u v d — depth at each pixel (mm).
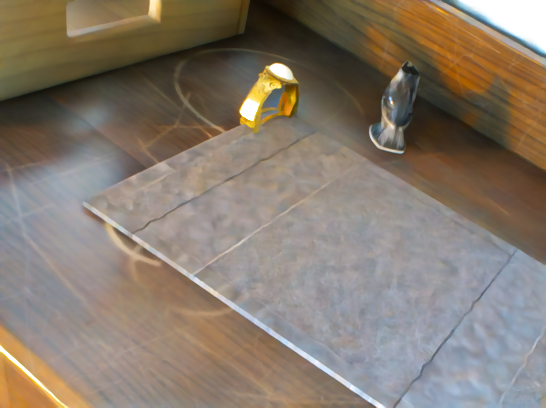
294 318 336
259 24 564
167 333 312
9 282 307
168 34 474
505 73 502
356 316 349
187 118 438
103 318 308
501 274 410
